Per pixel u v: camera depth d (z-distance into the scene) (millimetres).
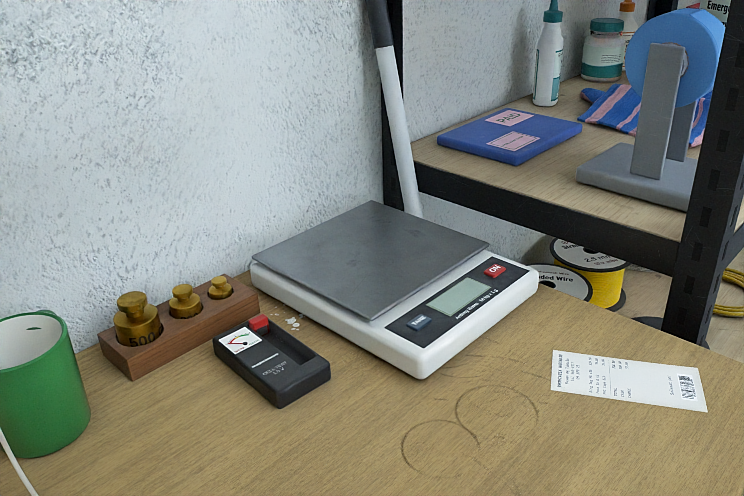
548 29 1002
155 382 593
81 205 598
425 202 1000
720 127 569
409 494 473
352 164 852
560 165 821
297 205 802
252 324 623
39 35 525
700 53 650
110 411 560
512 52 1049
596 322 654
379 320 611
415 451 510
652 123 696
